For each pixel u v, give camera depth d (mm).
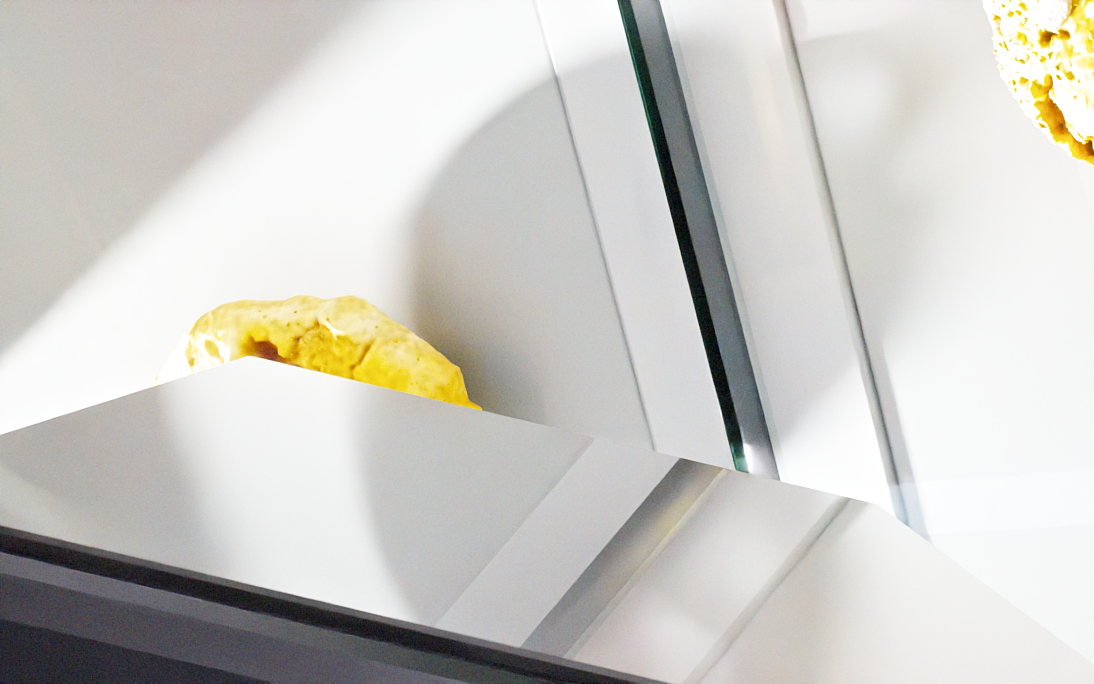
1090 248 265
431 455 141
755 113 281
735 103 282
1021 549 283
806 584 119
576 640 84
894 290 280
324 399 164
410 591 86
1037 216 267
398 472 127
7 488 88
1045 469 278
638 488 152
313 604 79
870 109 273
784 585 116
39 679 77
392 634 79
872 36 270
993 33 262
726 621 98
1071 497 277
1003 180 268
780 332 289
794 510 163
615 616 92
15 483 90
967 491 284
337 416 152
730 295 290
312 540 93
